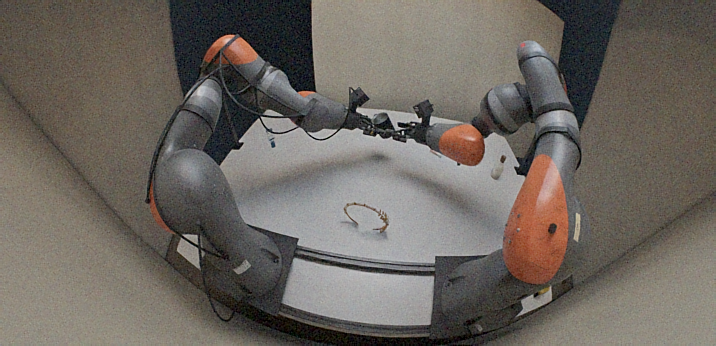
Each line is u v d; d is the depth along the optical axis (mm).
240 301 1013
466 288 390
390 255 617
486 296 312
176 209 198
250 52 405
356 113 713
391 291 531
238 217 365
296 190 793
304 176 847
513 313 275
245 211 707
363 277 564
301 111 542
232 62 373
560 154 189
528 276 179
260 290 445
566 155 180
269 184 811
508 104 382
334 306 492
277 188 797
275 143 1010
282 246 584
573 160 172
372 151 964
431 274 564
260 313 985
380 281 555
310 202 755
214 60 333
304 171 867
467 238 648
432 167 898
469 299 364
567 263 130
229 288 388
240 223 377
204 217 246
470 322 381
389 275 569
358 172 868
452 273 511
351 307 493
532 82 261
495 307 293
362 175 856
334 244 641
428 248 630
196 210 229
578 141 171
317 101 578
